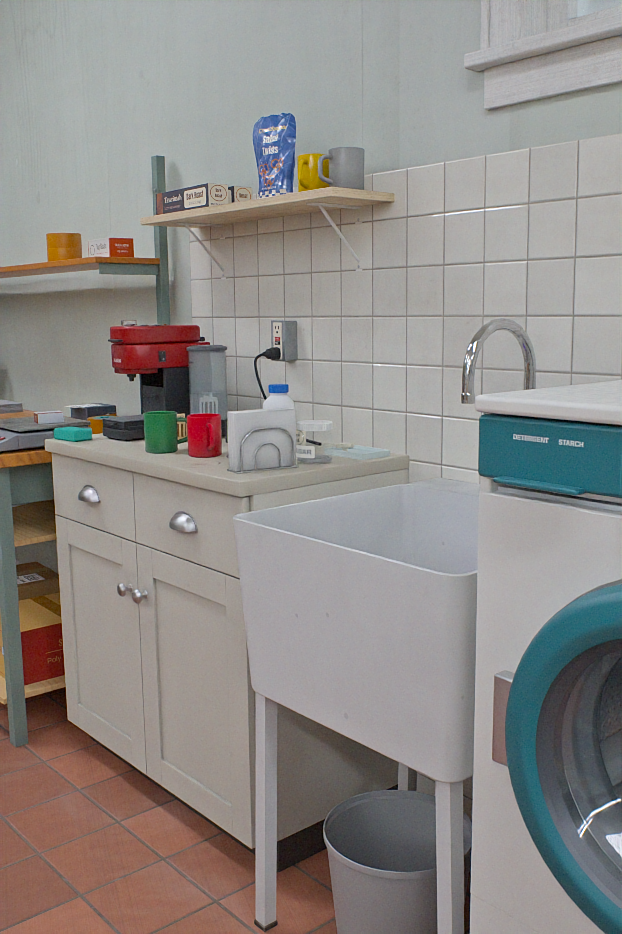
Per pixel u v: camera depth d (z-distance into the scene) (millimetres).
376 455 2149
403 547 2046
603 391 1200
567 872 1107
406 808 1912
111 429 2507
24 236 3636
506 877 1242
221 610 2015
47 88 3351
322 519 1892
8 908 1956
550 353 1855
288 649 1665
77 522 2485
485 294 1961
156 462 2127
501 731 1183
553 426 1096
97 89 3084
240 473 1962
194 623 2106
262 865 1852
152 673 2266
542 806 1130
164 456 2214
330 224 2297
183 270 2821
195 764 2177
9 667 2651
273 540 1641
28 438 2596
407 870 1920
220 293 2680
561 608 1125
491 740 1234
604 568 1072
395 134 2107
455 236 2003
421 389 2131
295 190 2380
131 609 2309
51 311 3531
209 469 2023
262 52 2424
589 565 1087
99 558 2425
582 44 1712
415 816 1908
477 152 1940
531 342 1818
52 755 2641
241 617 1946
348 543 1943
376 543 1996
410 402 2162
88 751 2664
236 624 1963
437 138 2016
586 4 1820
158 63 2794
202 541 2026
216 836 2224
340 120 2235
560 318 1828
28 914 1936
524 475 1136
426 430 2134
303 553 1582
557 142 1793
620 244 1711
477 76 1916
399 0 2050
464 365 1712
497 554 1190
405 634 1424
